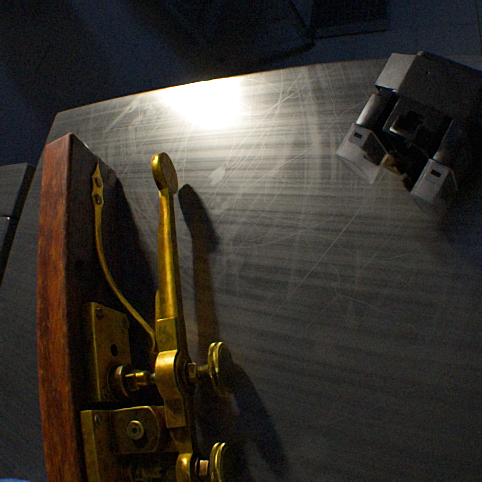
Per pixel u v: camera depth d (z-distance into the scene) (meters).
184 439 0.164
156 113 0.268
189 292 0.210
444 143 0.123
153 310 0.219
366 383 0.153
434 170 0.125
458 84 0.129
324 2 1.306
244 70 1.449
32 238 0.304
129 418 0.168
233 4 1.614
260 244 0.197
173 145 0.249
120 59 1.207
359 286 0.167
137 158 0.263
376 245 0.168
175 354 0.174
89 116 0.312
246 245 0.201
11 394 0.266
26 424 0.249
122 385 0.177
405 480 0.132
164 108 0.265
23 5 0.891
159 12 1.325
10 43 0.883
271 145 0.211
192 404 0.175
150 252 0.232
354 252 0.172
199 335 0.199
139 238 0.240
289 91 0.216
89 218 0.219
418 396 0.141
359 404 0.152
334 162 0.189
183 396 0.170
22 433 0.249
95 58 1.124
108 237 0.234
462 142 0.119
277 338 0.178
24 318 0.281
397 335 0.152
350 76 0.198
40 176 0.325
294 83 0.216
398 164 0.160
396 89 0.143
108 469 0.156
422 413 0.138
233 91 0.237
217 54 1.477
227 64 1.506
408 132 0.128
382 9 1.165
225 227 0.210
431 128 0.127
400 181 0.170
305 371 0.167
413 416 0.139
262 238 0.197
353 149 0.186
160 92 0.273
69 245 0.193
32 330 0.271
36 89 0.972
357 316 0.163
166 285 0.194
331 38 1.290
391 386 0.147
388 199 0.171
